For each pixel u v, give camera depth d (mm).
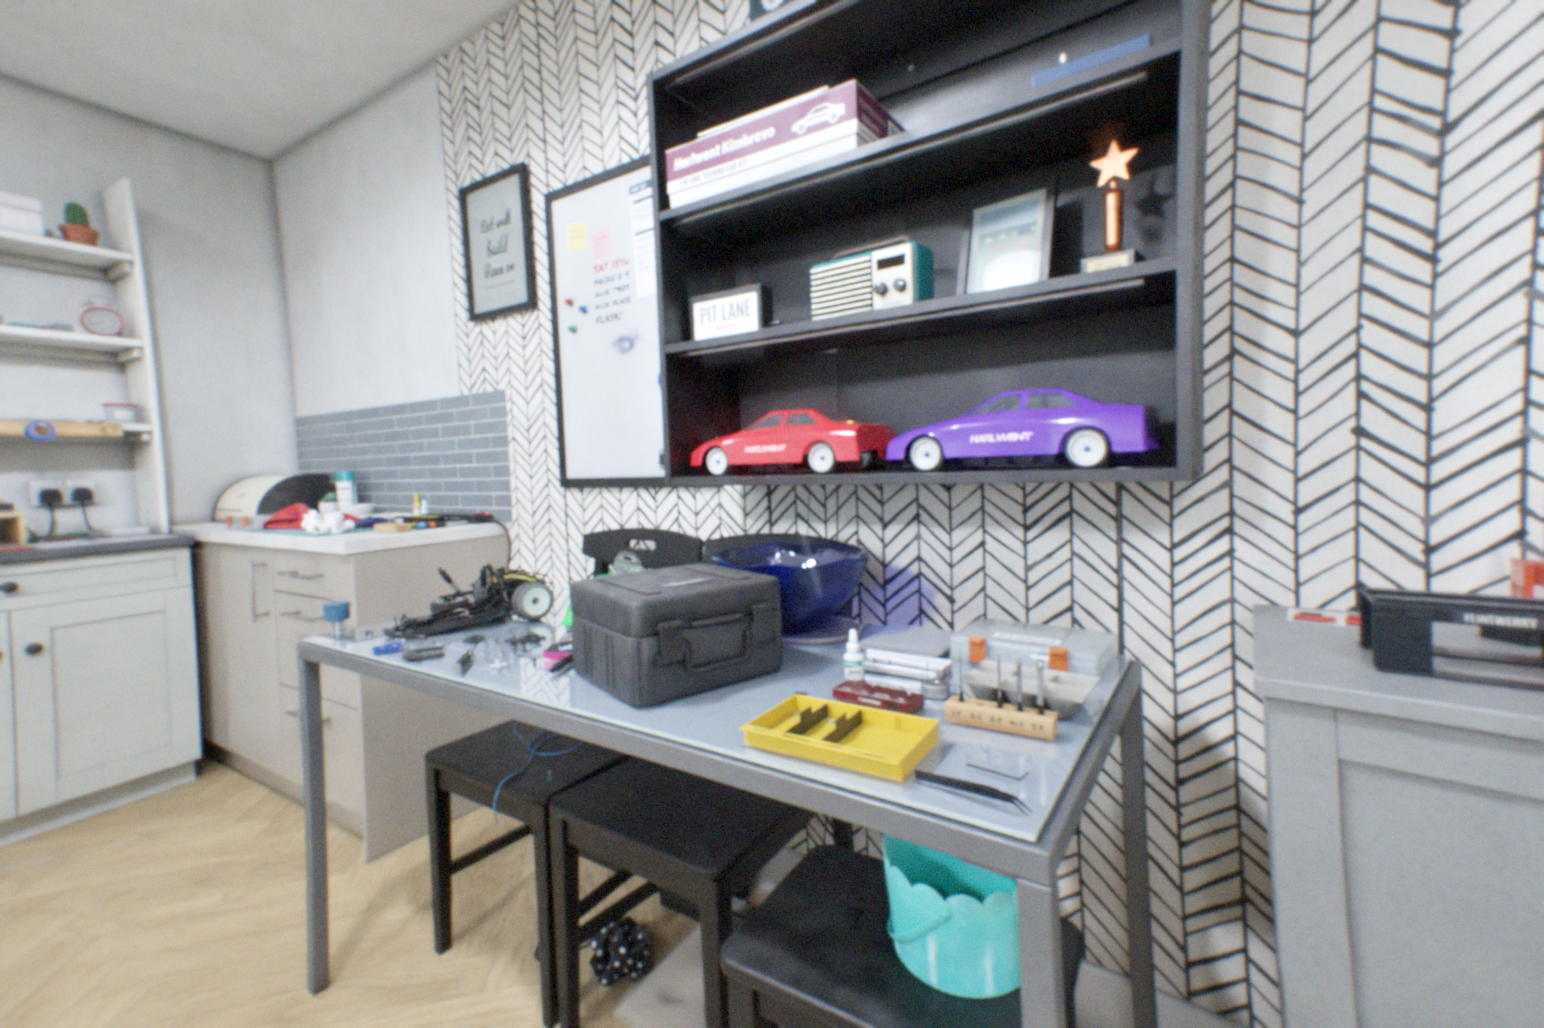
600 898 1466
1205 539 1163
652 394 1861
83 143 2650
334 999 1471
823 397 1563
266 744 2299
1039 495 1311
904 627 1295
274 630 2223
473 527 2187
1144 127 1140
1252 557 1129
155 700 2423
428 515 2383
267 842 2092
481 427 2339
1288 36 1077
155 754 2421
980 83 1327
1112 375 1222
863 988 827
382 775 1969
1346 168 1045
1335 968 767
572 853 1313
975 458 1201
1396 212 1018
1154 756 1226
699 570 1196
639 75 1837
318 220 2900
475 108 2250
